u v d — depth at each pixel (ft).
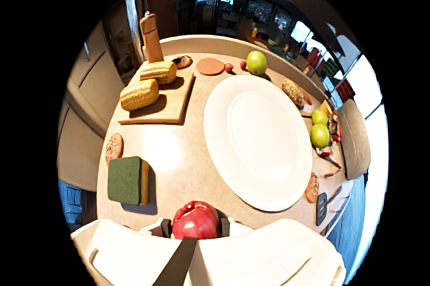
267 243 0.171
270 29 6.817
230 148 0.535
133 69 4.202
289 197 0.476
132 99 0.386
